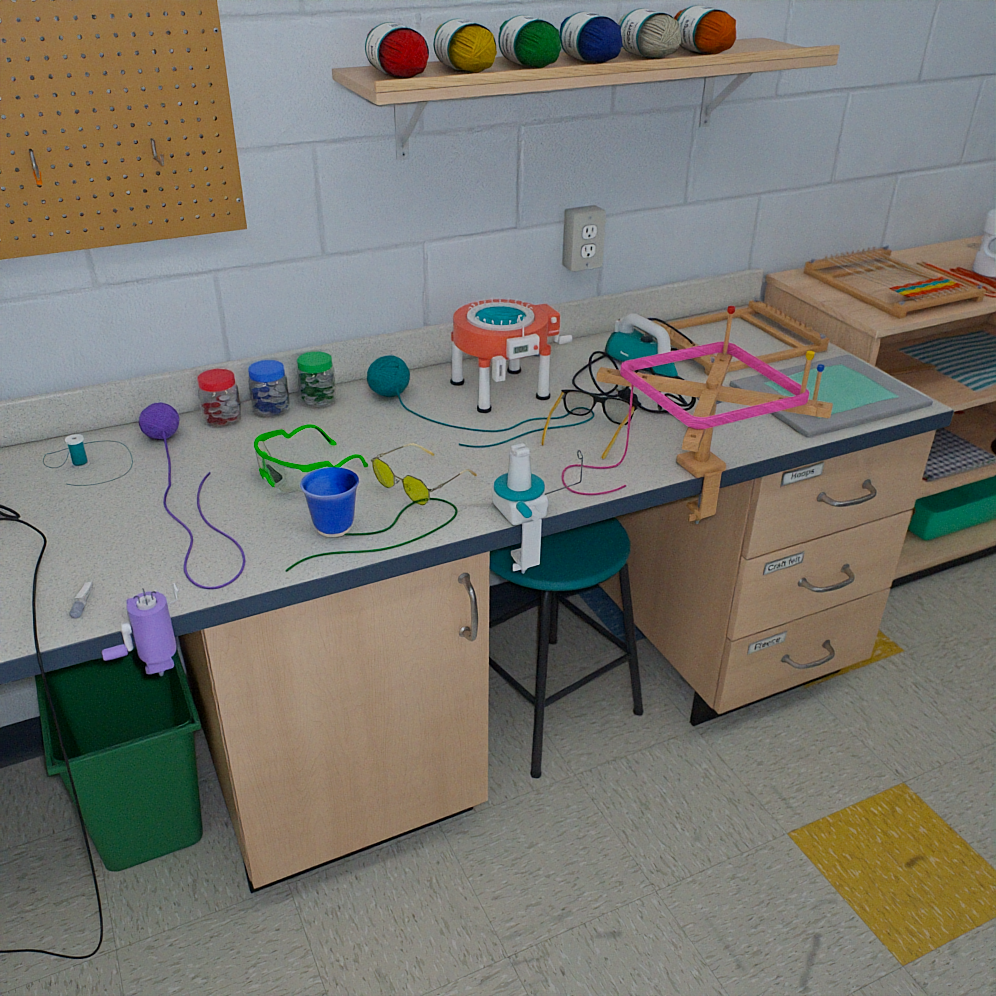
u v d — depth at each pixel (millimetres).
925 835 1954
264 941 1748
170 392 1789
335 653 1529
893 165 2324
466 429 1781
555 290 2087
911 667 2358
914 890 1850
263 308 1827
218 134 1617
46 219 1567
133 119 1548
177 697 1919
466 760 1795
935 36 2189
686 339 2104
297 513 1550
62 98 1493
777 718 2213
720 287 2230
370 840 1789
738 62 1749
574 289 2106
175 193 1630
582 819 1975
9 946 1737
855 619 2126
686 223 2148
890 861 1902
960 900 1834
